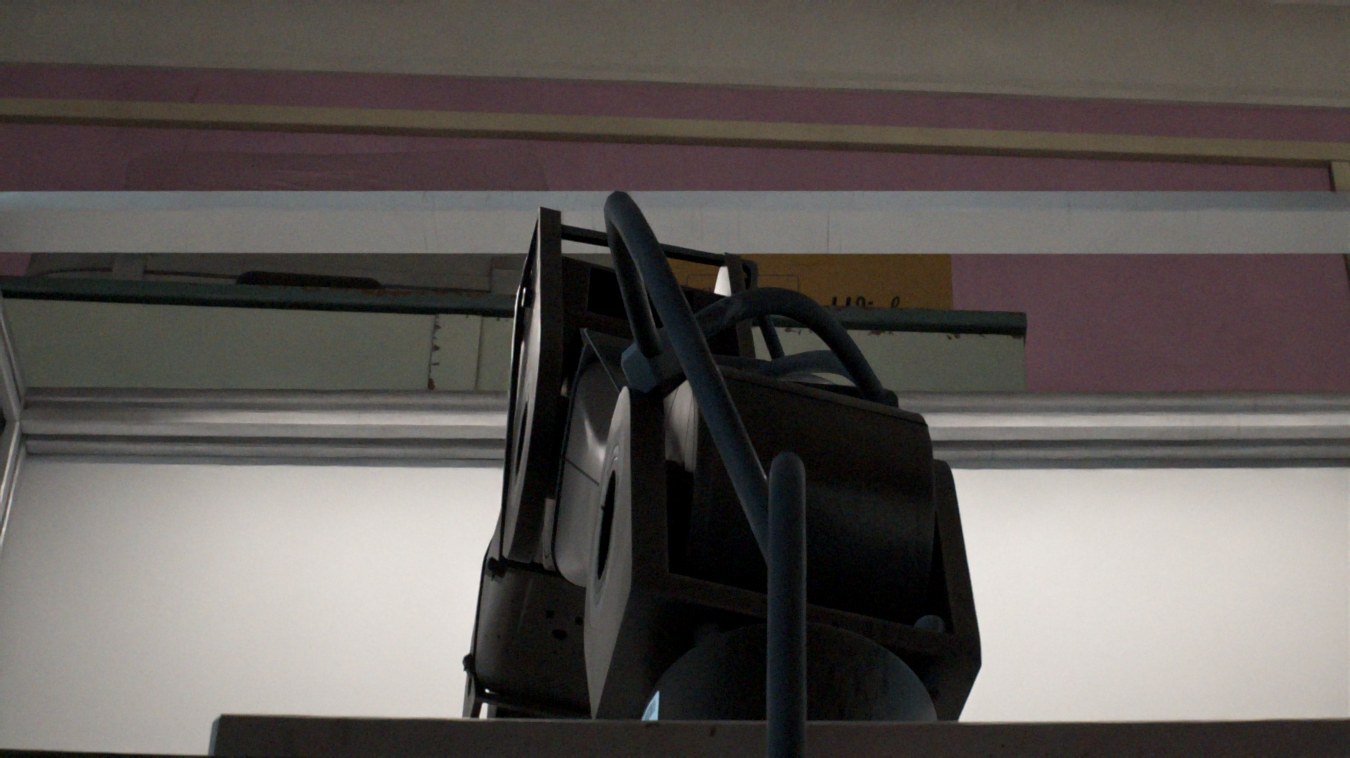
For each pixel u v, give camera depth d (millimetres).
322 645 1676
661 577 482
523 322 843
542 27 3035
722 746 375
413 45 3028
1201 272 2844
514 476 801
